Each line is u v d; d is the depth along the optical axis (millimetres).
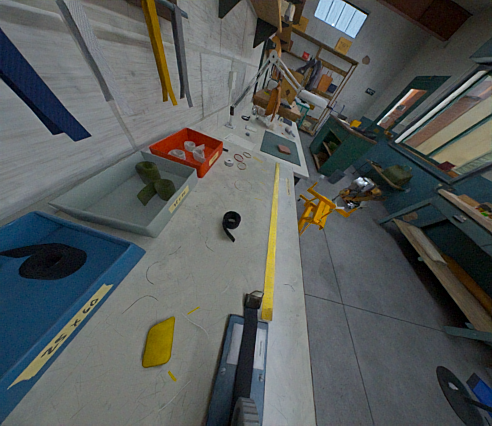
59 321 127
